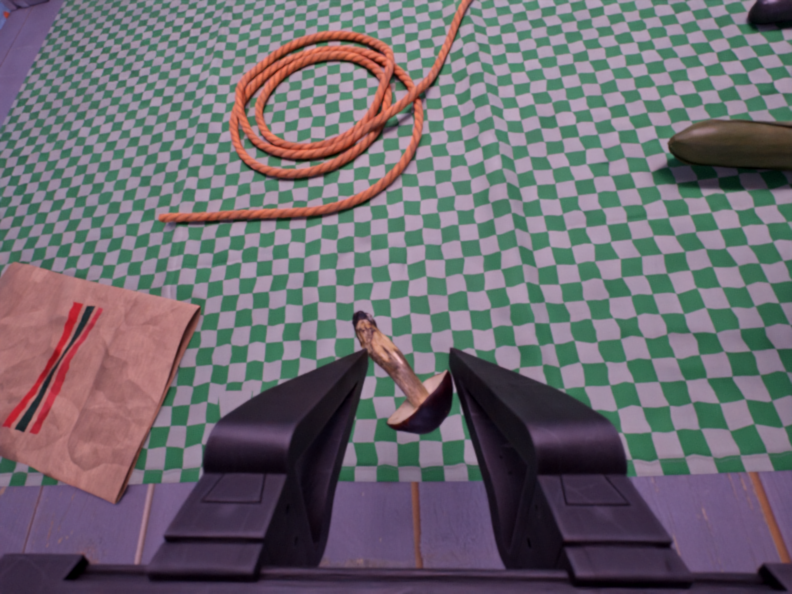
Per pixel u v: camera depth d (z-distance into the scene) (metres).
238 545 0.055
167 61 0.417
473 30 0.345
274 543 0.060
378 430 0.231
